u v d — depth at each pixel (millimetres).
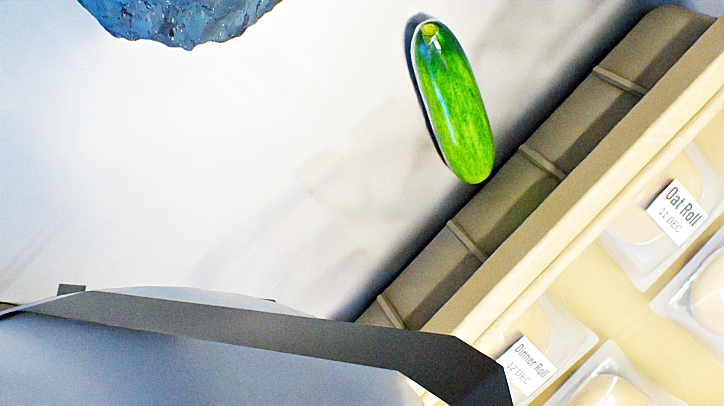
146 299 87
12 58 355
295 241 446
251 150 413
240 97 399
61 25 356
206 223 423
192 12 347
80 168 387
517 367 458
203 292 98
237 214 426
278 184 427
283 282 455
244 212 427
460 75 402
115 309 83
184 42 361
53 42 358
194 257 429
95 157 387
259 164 418
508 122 459
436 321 399
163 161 400
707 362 597
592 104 432
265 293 454
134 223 409
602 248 510
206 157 406
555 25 441
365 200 450
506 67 443
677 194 441
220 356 82
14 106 364
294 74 403
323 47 402
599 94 432
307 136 420
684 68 379
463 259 433
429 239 477
